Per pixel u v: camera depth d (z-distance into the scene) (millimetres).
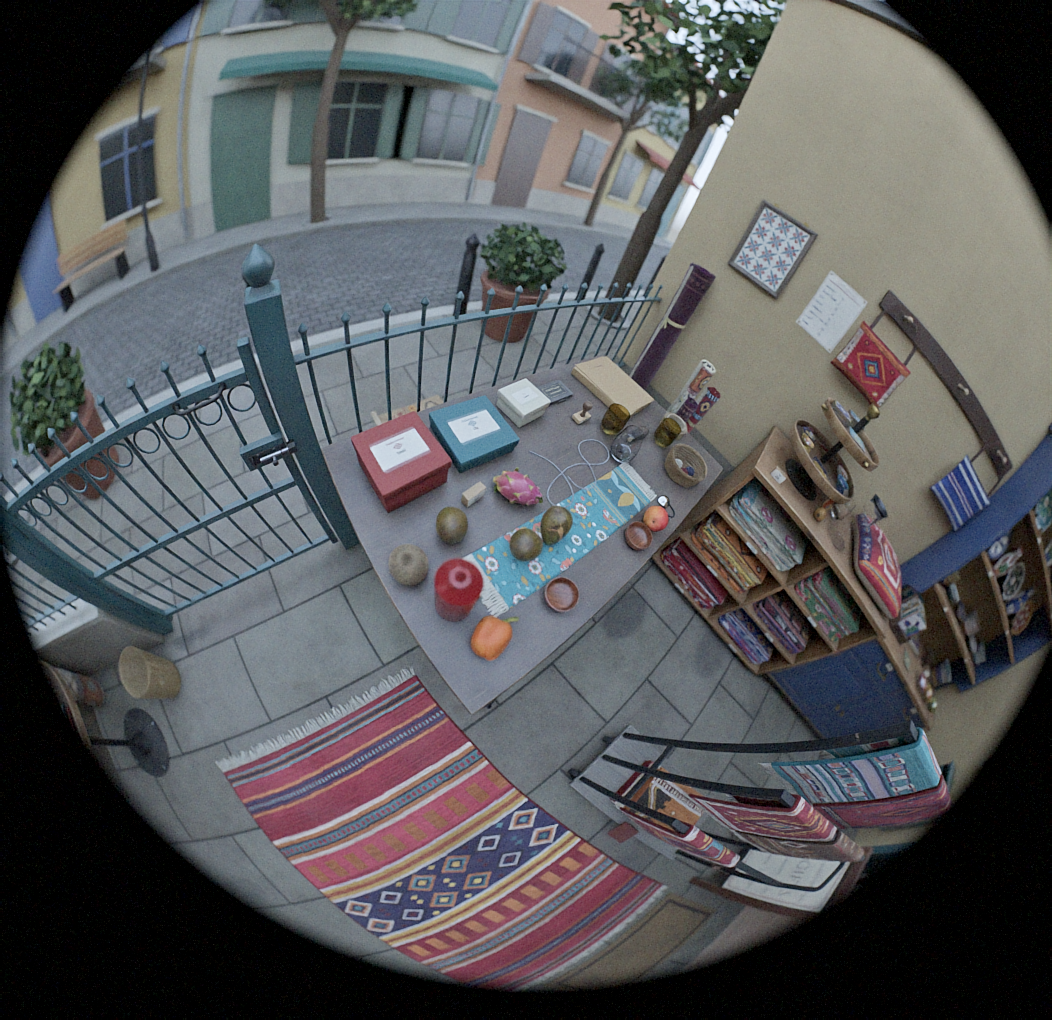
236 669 714
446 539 641
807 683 1053
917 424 769
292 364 569
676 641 1413
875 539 849
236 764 432
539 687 1131
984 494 462
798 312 1084
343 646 994
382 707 887
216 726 497
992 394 413
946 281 483
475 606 612
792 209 904
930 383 679
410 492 689
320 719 754
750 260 1152
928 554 730
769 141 808
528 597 658
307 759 613
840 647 869
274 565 993
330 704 816
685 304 1359
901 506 884
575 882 470
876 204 604
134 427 325
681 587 1541
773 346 1233
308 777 559
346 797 565
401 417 750
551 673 1185
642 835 611
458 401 971
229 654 737
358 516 651
